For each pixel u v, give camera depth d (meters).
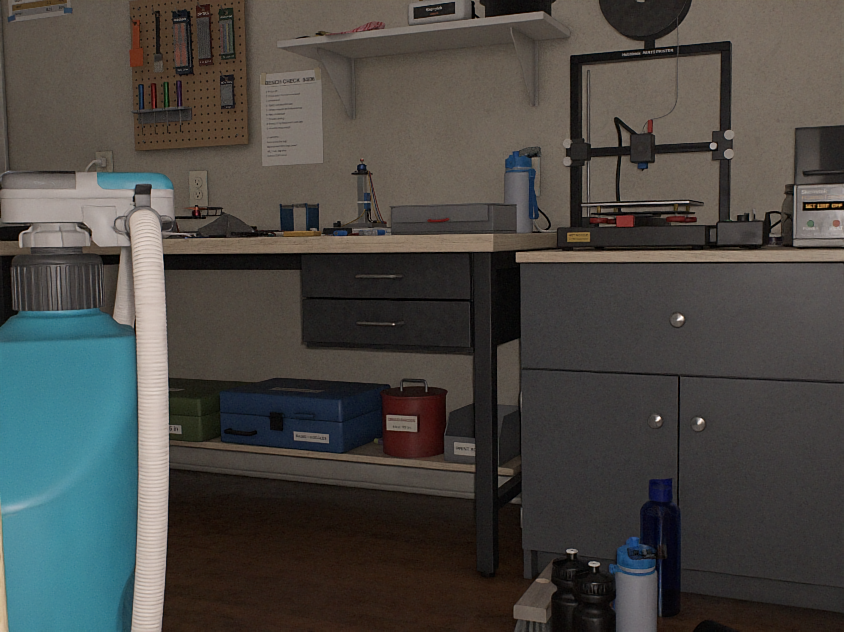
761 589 1.993
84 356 0.959
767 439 1.904
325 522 2.600
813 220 1.947
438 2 2.496
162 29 3.114
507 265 2.213
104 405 0.927
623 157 2.575
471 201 2.758
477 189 2.748
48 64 3.346
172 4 3.091
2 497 0.845
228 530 2.542
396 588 2.104
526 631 1.866
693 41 2.479
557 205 2.658
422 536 2.467
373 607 1.998
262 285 3.065
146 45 3.145
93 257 1.027
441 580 2.149
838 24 2.341
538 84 2.652
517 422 2.510
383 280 2.192
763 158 2.434
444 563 2.261
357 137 2.888
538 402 2.089
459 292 2.120
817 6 2.356
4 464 0.866
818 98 2.372
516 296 2.406
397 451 2.527
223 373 3.153
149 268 0.871
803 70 2.380
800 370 1.869
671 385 1.971
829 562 1.875
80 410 0.918
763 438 1.906
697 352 1.945
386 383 2.915
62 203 0.987
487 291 2.103
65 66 3.316
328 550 2.367
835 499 1.862
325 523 2.591
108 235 0.998
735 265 1.902
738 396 1.919
